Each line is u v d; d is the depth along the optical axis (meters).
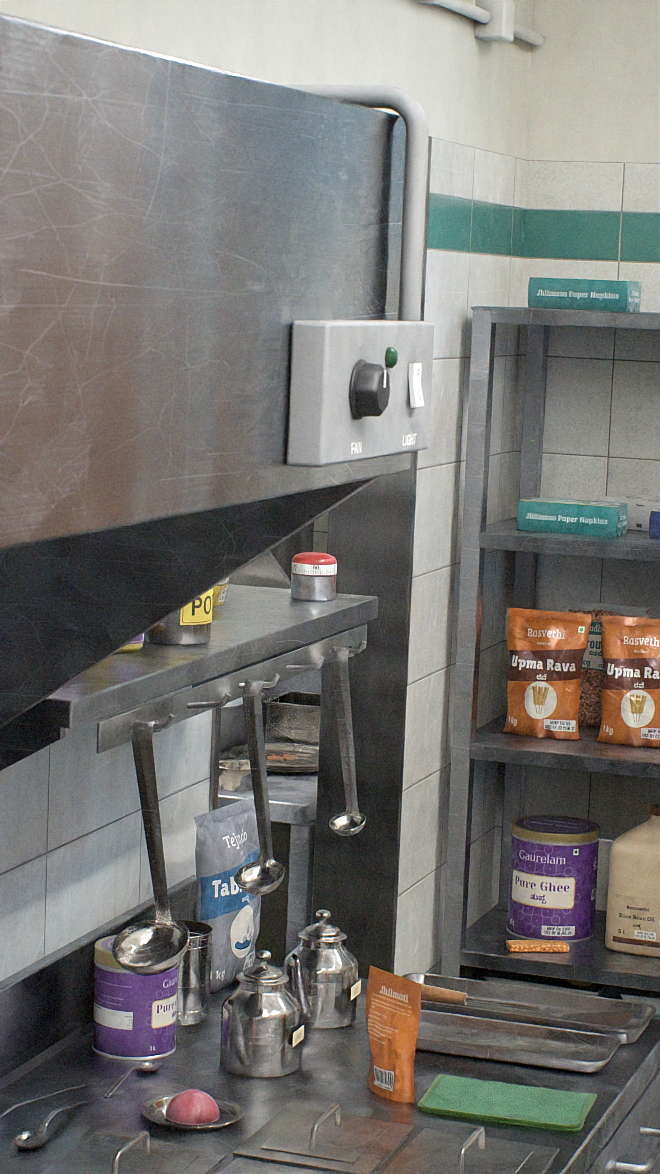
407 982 2.974
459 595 4.730
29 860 3.071
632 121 4.989
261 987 3.058
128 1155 2.739
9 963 3.040
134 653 2.823
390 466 2.217
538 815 5.029
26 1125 2.845
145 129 1.648
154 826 2.642
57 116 1.521
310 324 1.938
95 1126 2.851
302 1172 2.714
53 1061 3.080
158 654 2.823
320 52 3.852
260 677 2.996
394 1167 2.741
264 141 1.858
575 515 4.738
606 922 4.854
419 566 4.558
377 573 4.499
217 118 1.766
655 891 4.791
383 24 4.132
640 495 5.001
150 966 2.600
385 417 2.087
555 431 5.102
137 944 2.670
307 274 1.970
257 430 1.892
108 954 3.090
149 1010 3.094
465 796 4.766
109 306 1.616
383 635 4.508
